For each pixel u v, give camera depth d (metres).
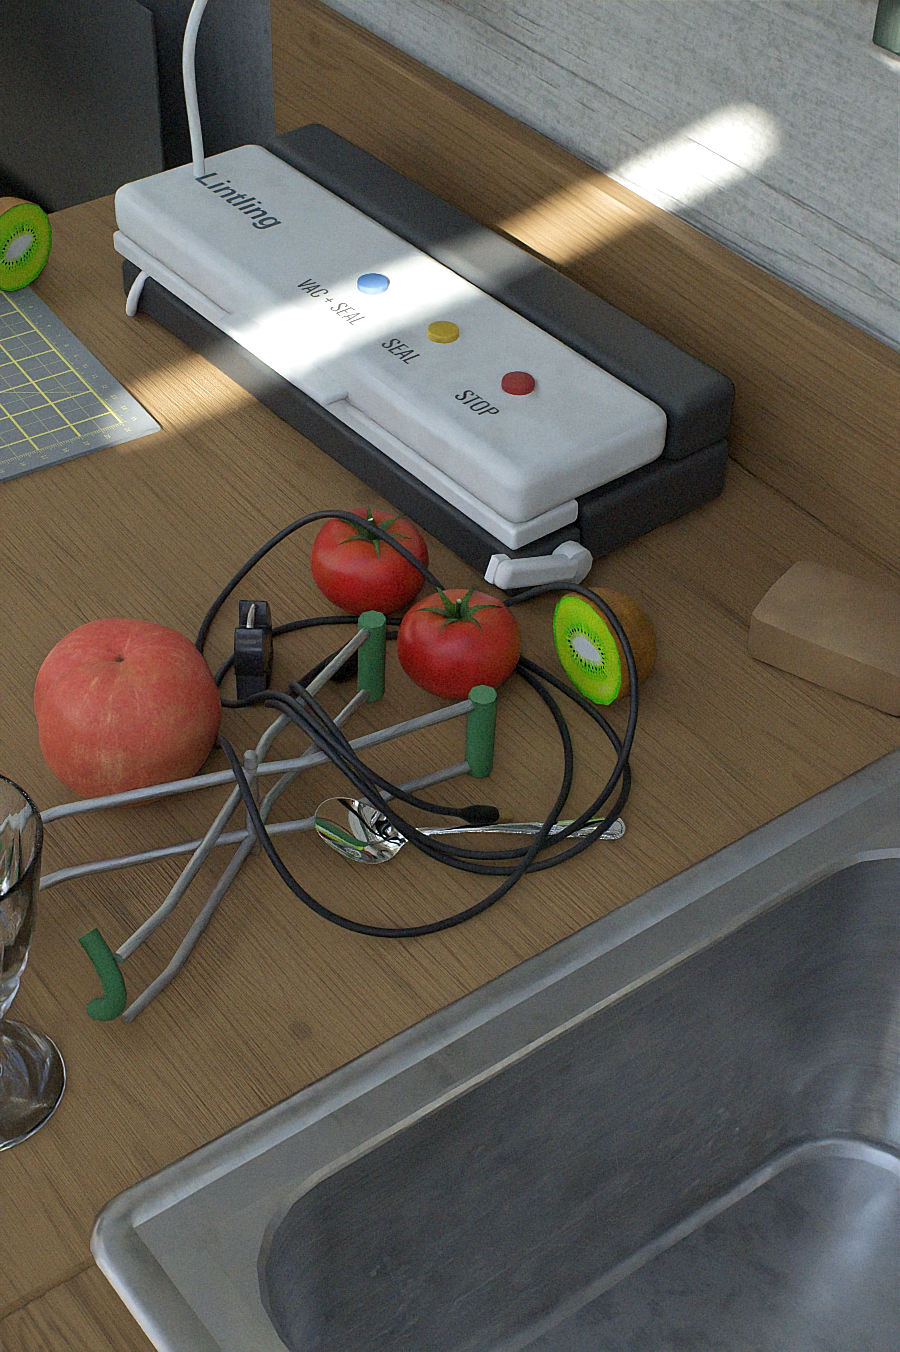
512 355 1.065
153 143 1.454
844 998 0.966
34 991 0.847
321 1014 0.841
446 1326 0.898
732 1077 0.946
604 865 0.907
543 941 0.873
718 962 0.884
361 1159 0.791
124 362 1.205
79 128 1.544
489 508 1.016
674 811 0.933
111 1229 0.758
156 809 0.928
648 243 1.126
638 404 1.034
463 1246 0.872
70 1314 0.735
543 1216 0.902
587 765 0.955
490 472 0.998
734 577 1.063
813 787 0.947
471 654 0.952
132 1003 0.843
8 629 1.020
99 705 0.878
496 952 0.868
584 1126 0.884
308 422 1.126
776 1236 0.986
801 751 0.965
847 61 0.994
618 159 1.165
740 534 1.091
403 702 0.986
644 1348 0.939
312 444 1.146
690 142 1.113
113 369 1.199
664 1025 0.883
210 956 0.863
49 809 0.852
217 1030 0.833
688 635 1.028
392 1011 0.843
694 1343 0.942
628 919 0.878
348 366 1.064
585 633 0.969
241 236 1.152
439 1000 0.848
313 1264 0.804
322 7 1.324
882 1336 0.947
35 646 1.011
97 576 1.054
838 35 0.993
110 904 0.884
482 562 1.041
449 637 0.954
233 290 1.126
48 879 0.874
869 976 0.960
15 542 1.074
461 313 1.096
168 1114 0.802
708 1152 0.969
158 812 0.926
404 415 1.038
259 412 1.169
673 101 1.101
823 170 1.030
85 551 1.069
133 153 1.486
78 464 1.127
